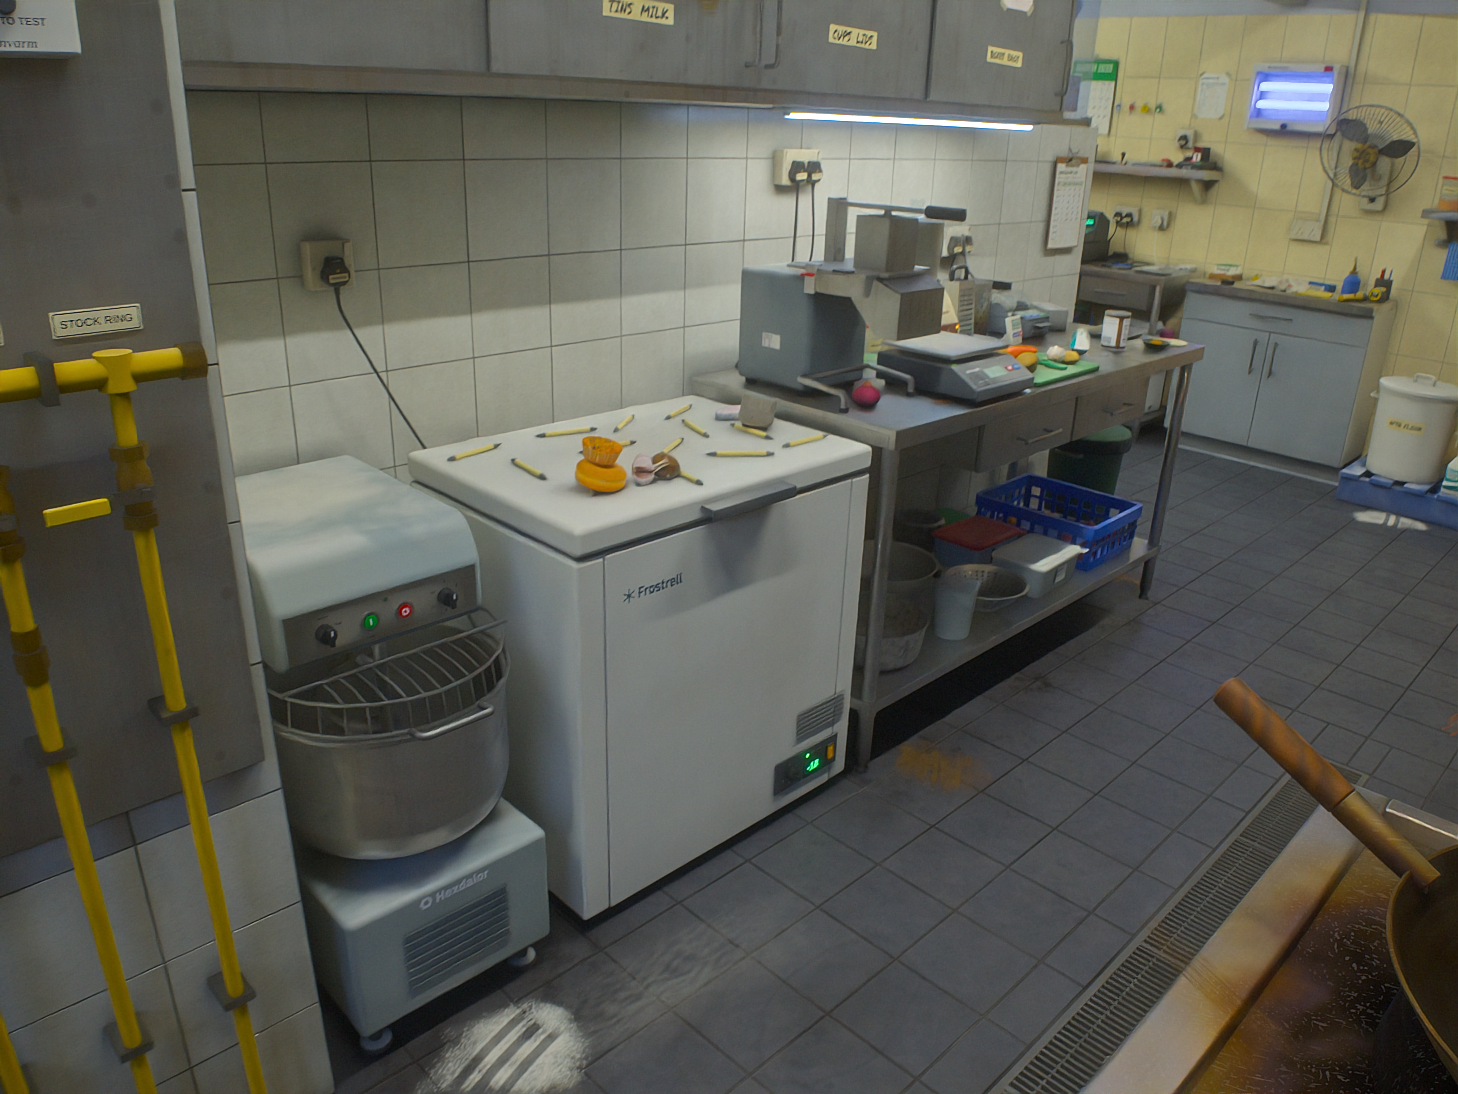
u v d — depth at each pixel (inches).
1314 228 195.16
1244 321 195.66
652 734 79.10
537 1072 68.47
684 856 86.26
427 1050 69.75
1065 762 104.81
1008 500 144.99
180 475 48.48
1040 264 146.36
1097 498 140.77
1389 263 188.61
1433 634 134.40
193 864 54.95
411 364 83.78
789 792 94.45
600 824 77.90
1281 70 189.39
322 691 71.66
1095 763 104.75
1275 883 41.62
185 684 51.48
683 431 90.20
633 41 76.77
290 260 74.62
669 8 78.09
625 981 76.32
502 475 77.86
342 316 76.58
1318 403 189.63
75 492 45.43
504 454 82.67
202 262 46.90
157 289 45.46
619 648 74.01
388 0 64.09
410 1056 69.29
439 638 75.95
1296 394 192.06
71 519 42.07
